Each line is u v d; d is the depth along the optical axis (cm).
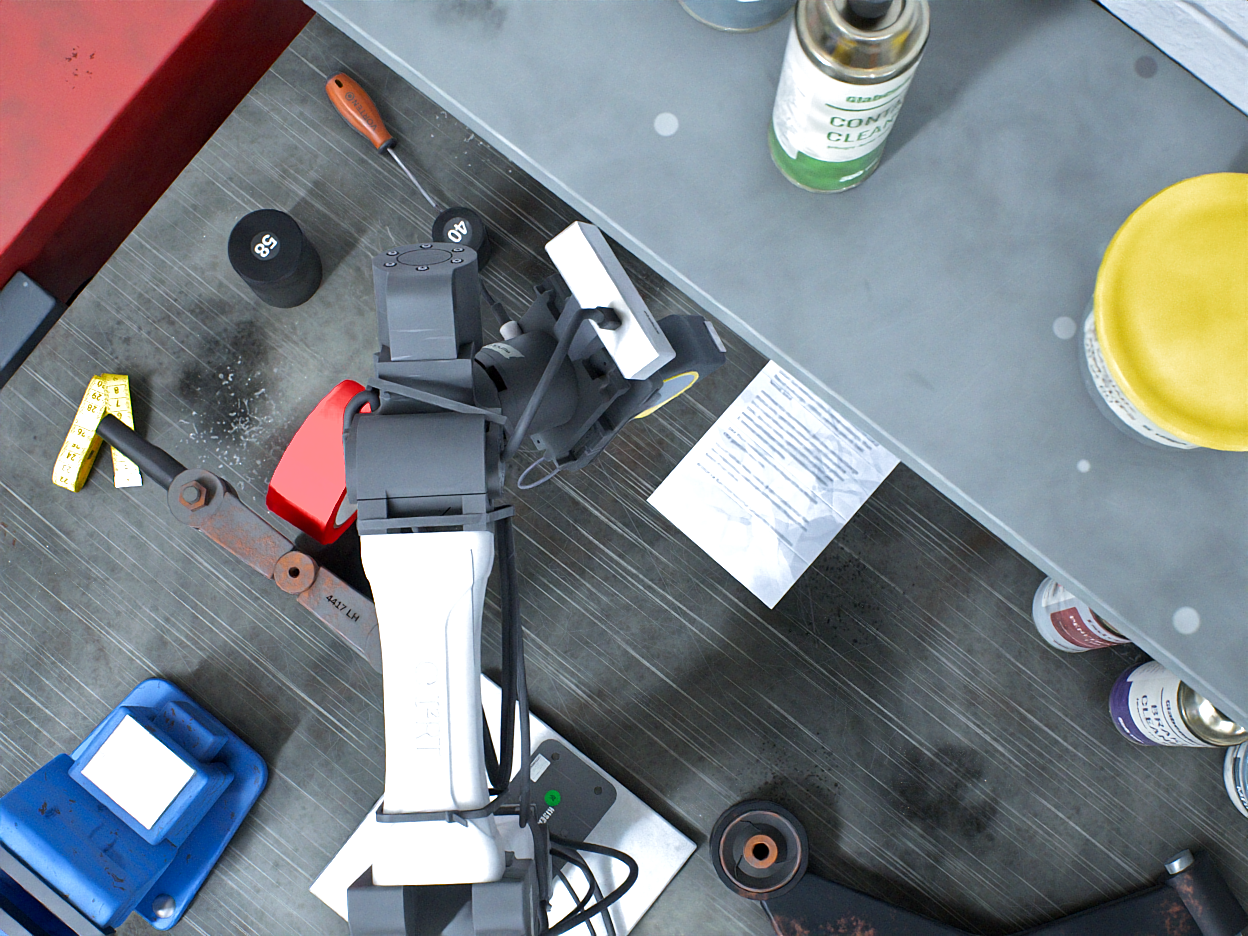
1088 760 146.2
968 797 145.9
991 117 85.9
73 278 166.8
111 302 151.0
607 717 146.7
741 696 146.9
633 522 148.6
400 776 98.5
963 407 84.3
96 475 149.3
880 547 148.3
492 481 100.5
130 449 140.2
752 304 84.9
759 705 146.8
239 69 167.3
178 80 158.1
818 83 72.4
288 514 140.8
